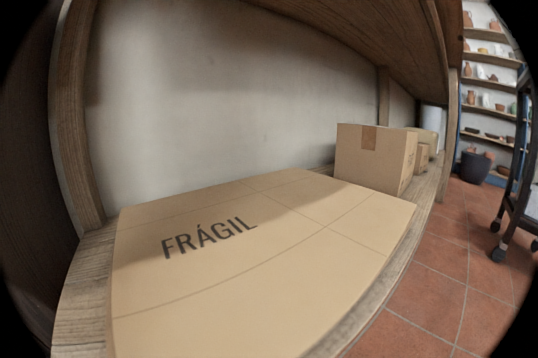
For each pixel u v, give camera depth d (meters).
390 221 0.253
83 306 0.122
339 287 0.151
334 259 0.190
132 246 0.199
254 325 0.117
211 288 0.154
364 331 0.282
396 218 0.259
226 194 0.378
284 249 0.213
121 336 0.081
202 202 0.341
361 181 0.498
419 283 0.366
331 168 0.765
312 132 0.755
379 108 1.066
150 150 0.421
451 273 0.349
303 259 0.195
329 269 0.176
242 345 0.099
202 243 0.222
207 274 0.171
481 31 0.568
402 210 0.282
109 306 0.110
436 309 0.262
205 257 0.197
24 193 0.125
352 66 0.823
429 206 0.387
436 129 1.385
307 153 0.769
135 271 0.158
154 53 0.346
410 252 0.243
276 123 0.637
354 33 0.595
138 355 0.071
